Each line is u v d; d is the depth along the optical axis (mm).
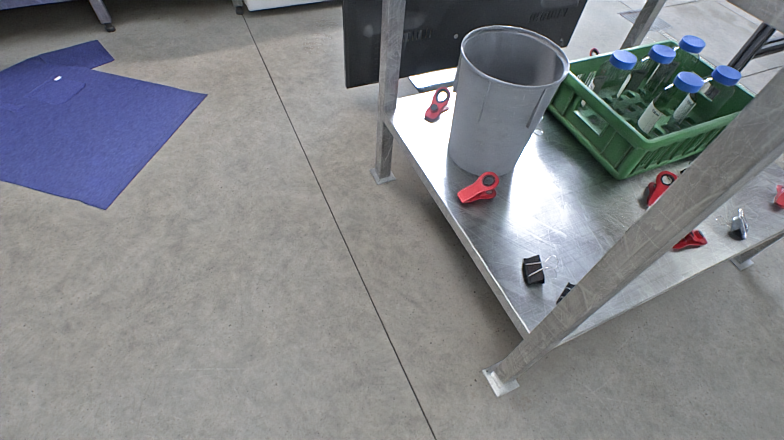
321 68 1468
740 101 949
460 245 1060
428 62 1351
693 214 347
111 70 1362
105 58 1392
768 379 913
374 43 1209
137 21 1550
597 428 821
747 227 834
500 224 792
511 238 774
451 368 869
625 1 2029
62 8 1560
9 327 837
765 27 1326
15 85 1272
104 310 876
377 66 1279
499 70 837
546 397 849
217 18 1610
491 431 801
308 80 1420
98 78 1326
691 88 828
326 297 941
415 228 1080
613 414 840
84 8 1573
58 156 1116
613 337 943
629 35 1182
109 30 1486
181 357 833
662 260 774
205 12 1629
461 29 1301
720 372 914
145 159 1137
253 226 1040
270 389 812
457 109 788
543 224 802
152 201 1058
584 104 962
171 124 1228
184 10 1625
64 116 1210
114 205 1040
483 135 769
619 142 855
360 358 865
